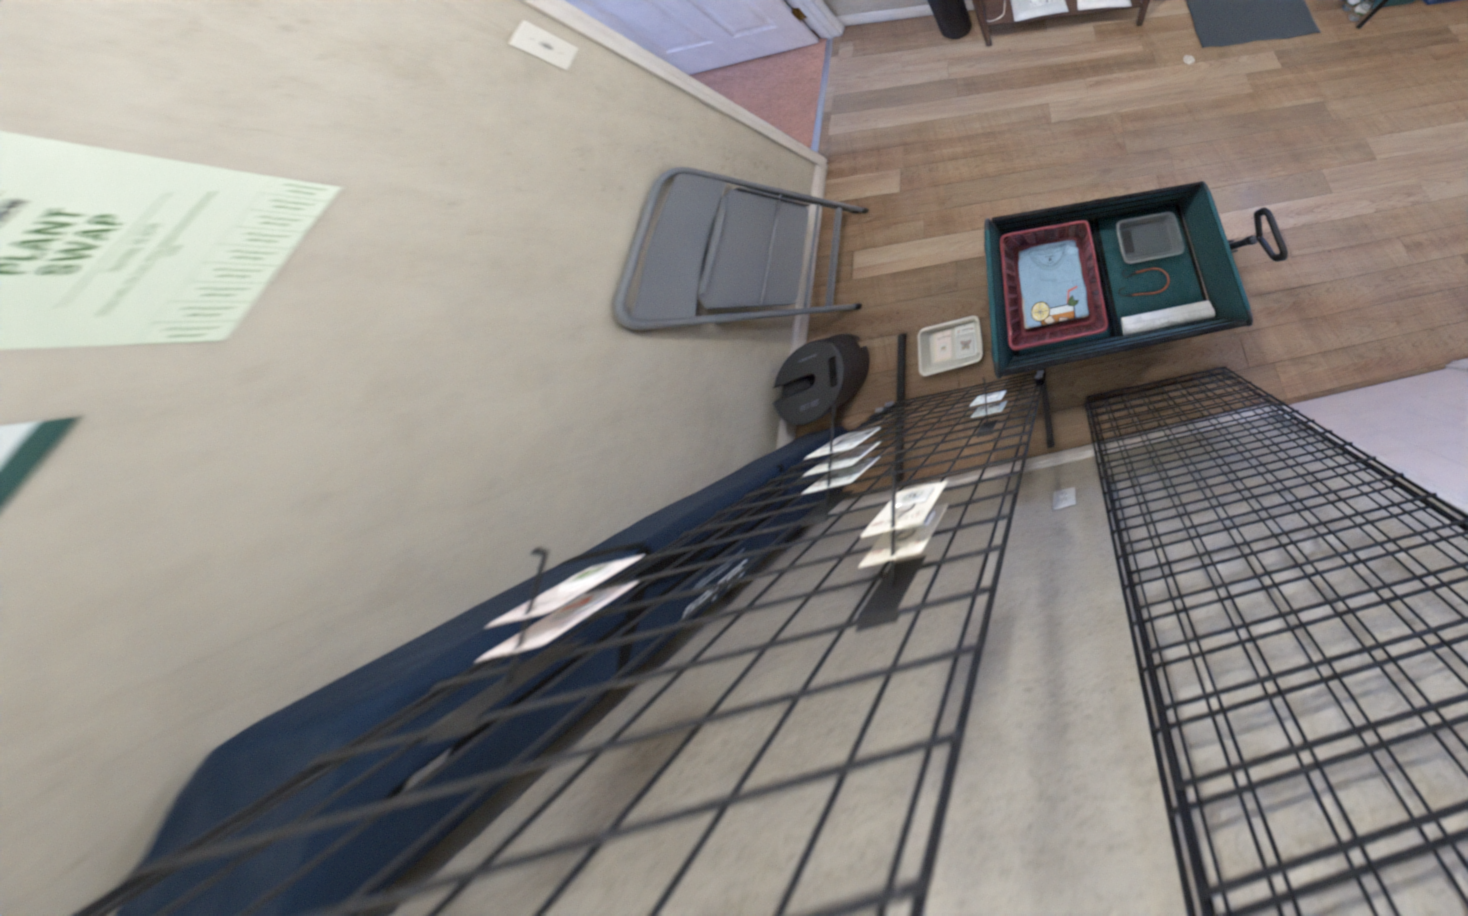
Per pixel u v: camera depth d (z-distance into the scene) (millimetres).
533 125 888
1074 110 2216
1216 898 374
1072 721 556
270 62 590
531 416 815
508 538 759
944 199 1976
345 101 649
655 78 1194
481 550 723
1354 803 420
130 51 499
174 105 520
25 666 409
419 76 732
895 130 2150
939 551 1034
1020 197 1982
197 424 506
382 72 691
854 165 2054
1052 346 1484
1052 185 2013
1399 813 406
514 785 621
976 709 599
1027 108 2220
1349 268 1838
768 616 907
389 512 634
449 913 476
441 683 414
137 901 413
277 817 438
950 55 2386
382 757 474
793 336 1623
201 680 487
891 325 1714
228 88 556
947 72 2328
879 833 473
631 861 492
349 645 585
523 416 804
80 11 475
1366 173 2056
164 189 506
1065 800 470
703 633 892
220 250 535
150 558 470
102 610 444
